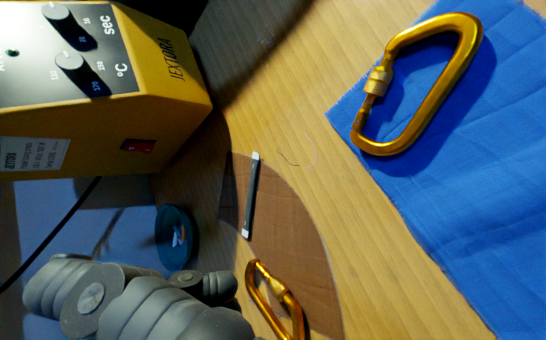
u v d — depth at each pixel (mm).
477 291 174
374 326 222
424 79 187
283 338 278
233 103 336
